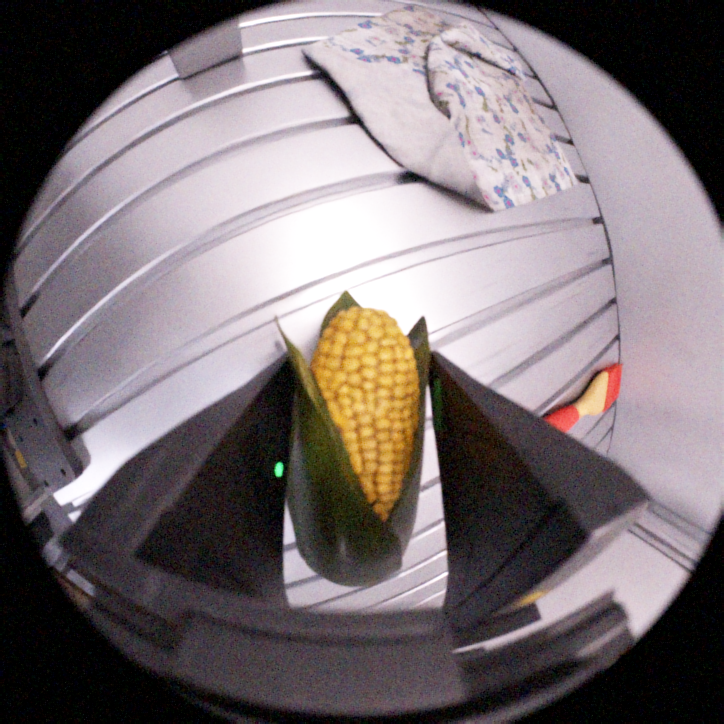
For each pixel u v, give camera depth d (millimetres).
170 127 63
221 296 97
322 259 107
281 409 75
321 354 77
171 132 65
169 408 99
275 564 58
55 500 620
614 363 206
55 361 76
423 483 162
